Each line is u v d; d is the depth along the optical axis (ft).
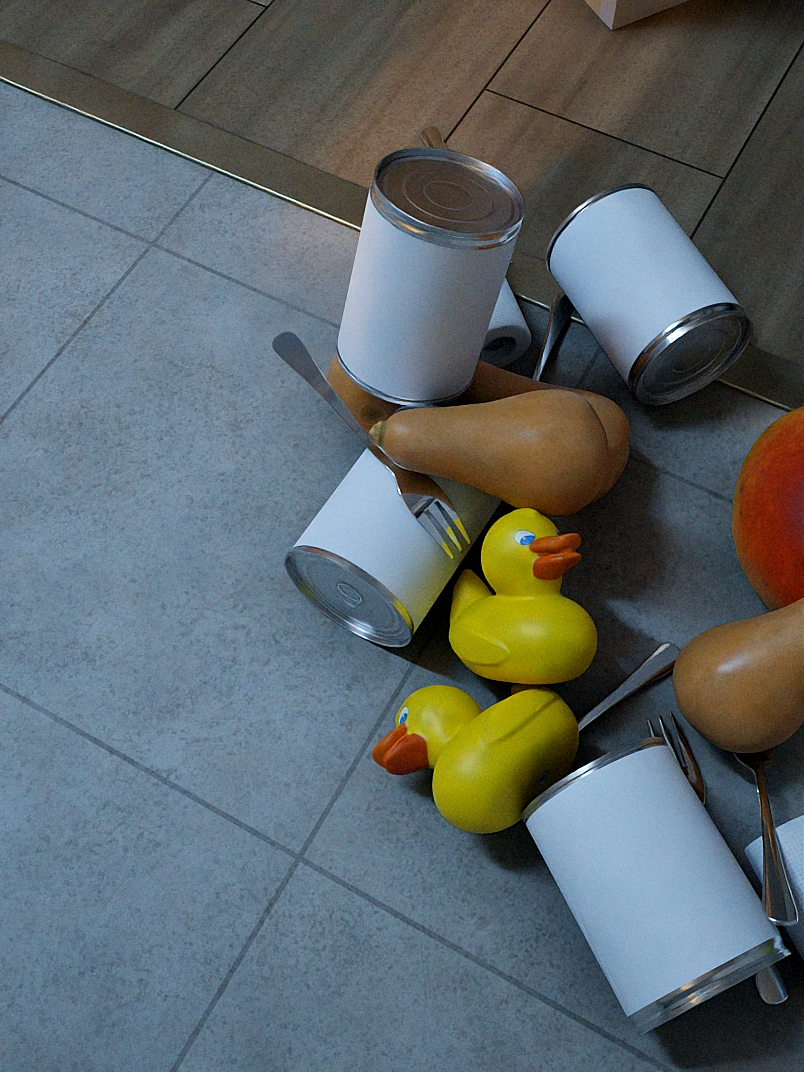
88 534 2.288
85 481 2.345
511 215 1.957
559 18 2.977
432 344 2.025
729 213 2.661
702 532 2.275
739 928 1.685
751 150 2.753
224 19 2.990
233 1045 1.851
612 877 1.735
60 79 2.878
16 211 2.688
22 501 2.324
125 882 1.972
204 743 2.085
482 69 2.892
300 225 2.658
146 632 2.188
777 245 2.615
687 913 1.687
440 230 1.864
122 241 2.642
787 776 2.045
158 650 2.170
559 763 1.909
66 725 2.104
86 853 1.996
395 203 1.908
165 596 2.223
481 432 1.939
